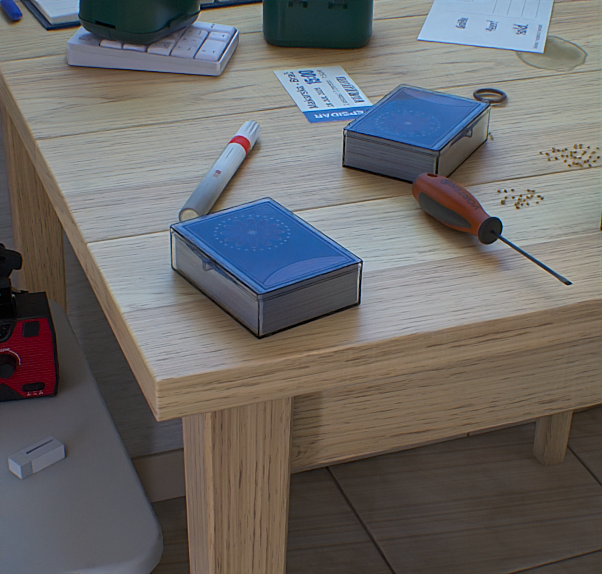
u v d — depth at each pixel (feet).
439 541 5.803
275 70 3.618
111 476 3.693
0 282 3.847
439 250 2.803
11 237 5.158
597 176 3.117
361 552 5.735
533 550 5.761
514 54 3.763
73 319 5.424
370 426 2.837
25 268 4.839
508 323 2.594
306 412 2.761
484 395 2.906
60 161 3.123
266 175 3.080
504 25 3.953
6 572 3.360
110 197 2.974
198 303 2.607
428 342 2.548
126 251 2.772
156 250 2.778
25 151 4.619
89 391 4.028
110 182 3.036
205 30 3.721
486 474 6.198
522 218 2.931
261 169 3.106
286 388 2.485
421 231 2.870
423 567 5.662
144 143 3.213
